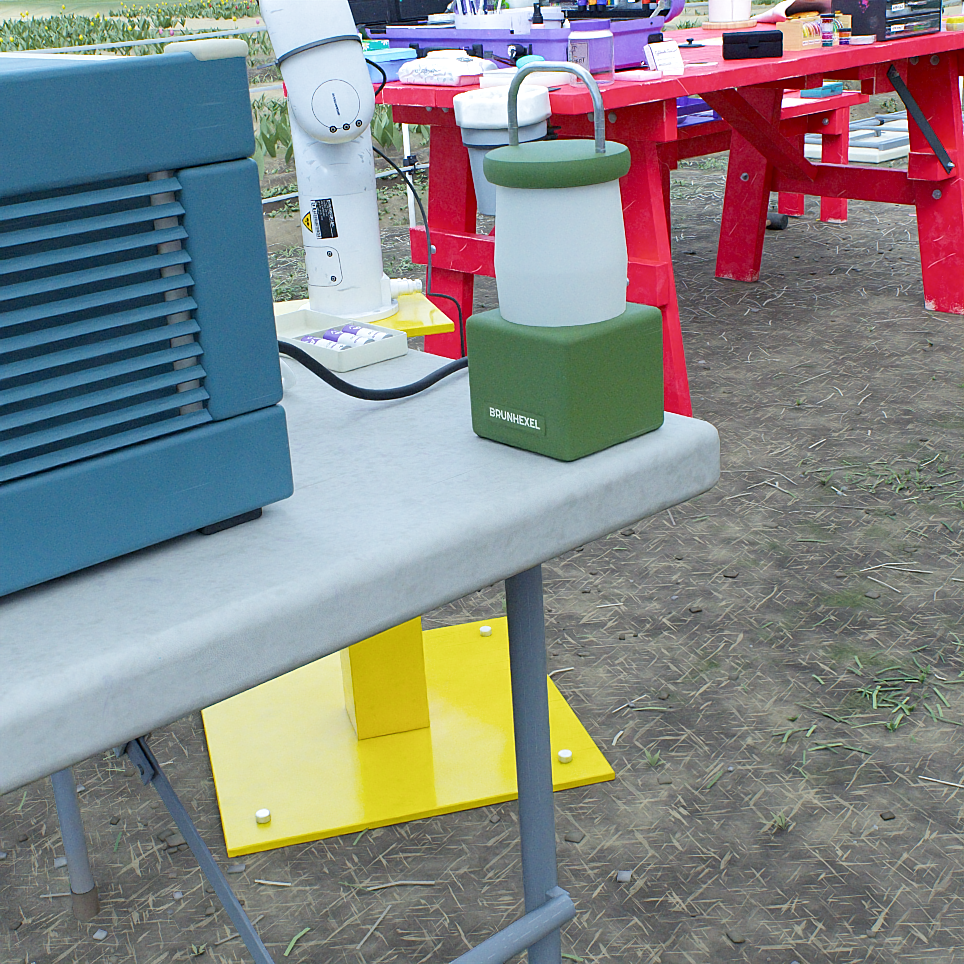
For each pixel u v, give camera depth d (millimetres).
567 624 2304
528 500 778
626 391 833
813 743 1928
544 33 2945
